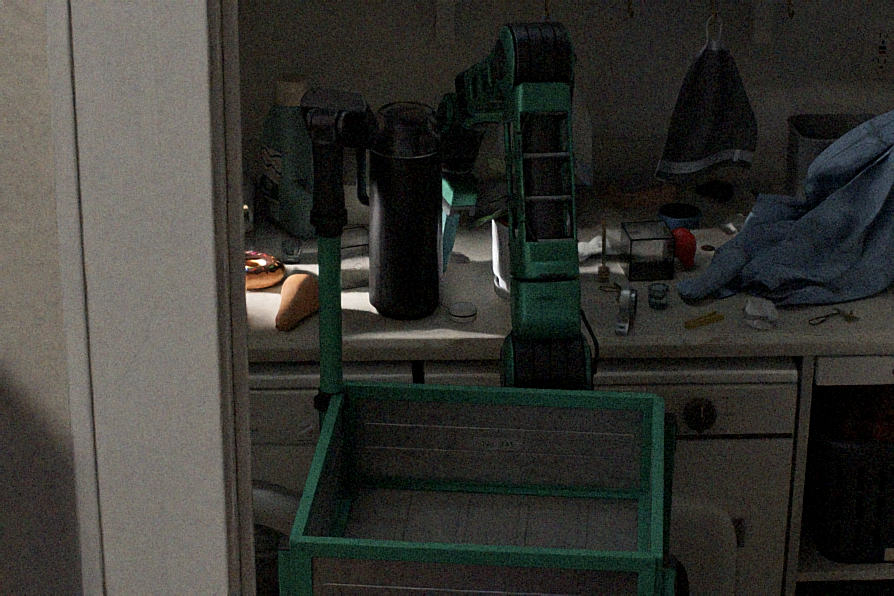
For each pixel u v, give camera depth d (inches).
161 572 72.74
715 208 167.73
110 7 65.43
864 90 170.16
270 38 167.20
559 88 134.97
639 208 167.64
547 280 134.45
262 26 166.82
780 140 170.71
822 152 154.88
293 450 149.45
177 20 65.65
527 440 132.74
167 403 70.40
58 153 66.86
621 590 115.69
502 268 151.83
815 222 153.56
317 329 148.58
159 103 66.61
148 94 66.49
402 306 148.86
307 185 160.74
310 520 119.38
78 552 73.22
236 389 72.78
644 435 131.83
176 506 71.82
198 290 68.96
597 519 130.81
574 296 134.57
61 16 65.24
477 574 116.05
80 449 70.67
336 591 117.04
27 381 70.80
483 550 115.38
